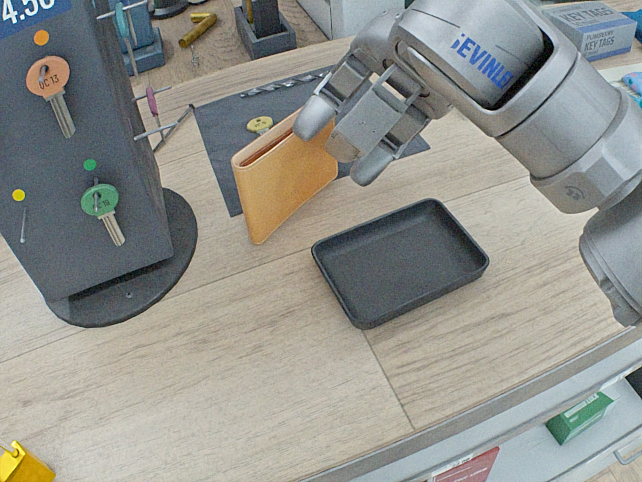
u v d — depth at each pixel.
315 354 0.387
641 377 0.964
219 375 0.371
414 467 0.623
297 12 0.896
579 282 0.435
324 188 0.499
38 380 0.353
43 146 0.283
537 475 0.890
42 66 0.235
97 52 0.265
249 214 0.424
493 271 0.441
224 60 0.782
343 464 0.333
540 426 0.952
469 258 0.443
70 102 0.275
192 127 0.564
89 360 0.370
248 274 0.432
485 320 0.410
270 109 0.583
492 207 0.488
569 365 0.389
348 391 0.368
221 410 0.353
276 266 0.438
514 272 0.441
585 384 0.700
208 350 0.384
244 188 0.402
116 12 0.272
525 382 0.377
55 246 0.338
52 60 0.236
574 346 0.396
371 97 0.327
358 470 0.348
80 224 0.339
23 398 0.340
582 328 0.406
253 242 0.451
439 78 0.223
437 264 0.440
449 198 0.494
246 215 0.427
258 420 0.350
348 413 0.358
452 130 0.562
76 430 0.330
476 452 0.642
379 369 0.381
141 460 0.322
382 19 0.328
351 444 0.343
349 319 0.393
